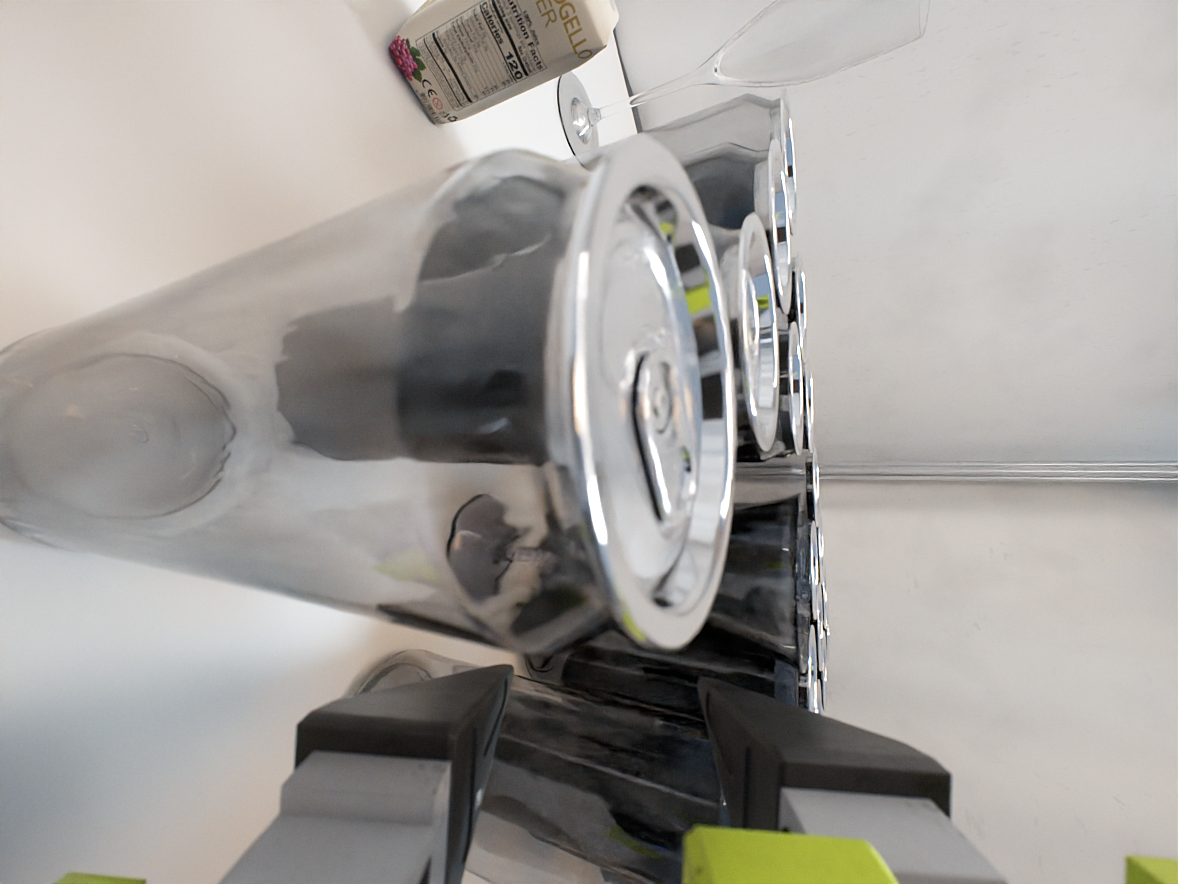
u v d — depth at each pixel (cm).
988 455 66.3
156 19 15.4
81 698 13.5
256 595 17.5
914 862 6.2
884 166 48.1
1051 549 57.5
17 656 12.5
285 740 18.3
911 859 6.2
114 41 14.5
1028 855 40.5
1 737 12.2
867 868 5.4
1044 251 49.8
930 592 59.4
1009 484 65.8
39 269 13.0
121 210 14.5
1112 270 48.7
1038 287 51.7
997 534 60.4
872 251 55.3
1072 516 58.6
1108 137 41.6
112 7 14.5
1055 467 61.6
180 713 15.5
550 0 19.8
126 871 14.2
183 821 15.5
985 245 51.2
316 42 20.2
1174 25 37.1
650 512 6.0
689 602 6.1
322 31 20.4
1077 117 41.4
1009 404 59.8
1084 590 54.0
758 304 14.4
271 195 18.4
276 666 18.1
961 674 51.2
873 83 45.1
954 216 49.8
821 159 49.4
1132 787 41.5
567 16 20.2
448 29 21.5
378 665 22.0
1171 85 38.6
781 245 19.9
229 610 16.8
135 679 14.5
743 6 44.0
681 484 7.1
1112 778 42.4
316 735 7.8
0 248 12.4
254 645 17.4
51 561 13.0
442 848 7.4
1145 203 44.5
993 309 54.2
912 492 70.1
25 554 12.6
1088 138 42.0
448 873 7.7
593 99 43.4
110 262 14.3
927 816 7.0
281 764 18.2
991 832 42.1
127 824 14.3
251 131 17.8
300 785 7.0
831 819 6.8
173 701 15.3
